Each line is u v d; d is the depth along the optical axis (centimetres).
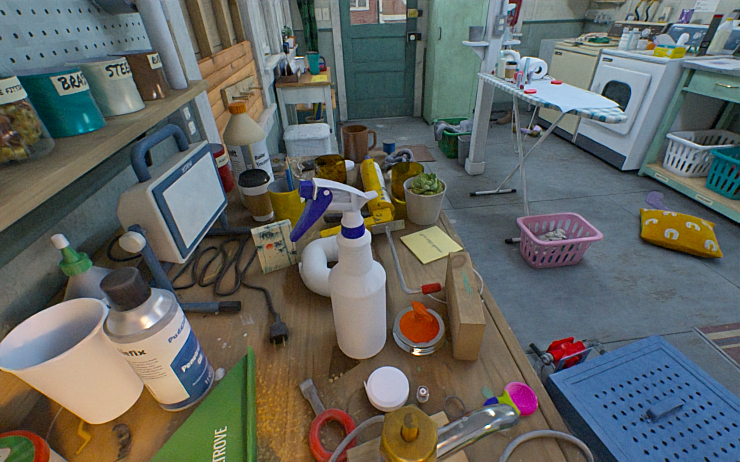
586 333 151.5
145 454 35.6
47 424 38.4
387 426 25.0
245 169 72.3
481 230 221.5
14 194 29.2
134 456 35.4
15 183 31.0
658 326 153.7
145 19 59.0
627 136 277.3
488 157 324.0
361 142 95.7
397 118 441.4
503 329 47.9
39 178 31.9
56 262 47.3
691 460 94.3
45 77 38.7
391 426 25.0
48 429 37.9
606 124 293.7
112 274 31.8
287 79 224.9
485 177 287.6
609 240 208.9
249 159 71.3
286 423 37.8
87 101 43.0
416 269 59.1
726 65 216.4
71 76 40.7
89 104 43.3
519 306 165.8
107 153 40.6
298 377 42.5
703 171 260.5
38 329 35.7
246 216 75.6
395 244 65.4
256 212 71.4
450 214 239.1
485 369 42.8
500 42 236.4
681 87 242.4
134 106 51.6
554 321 157.6
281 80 224.8
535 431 36.0
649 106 255.5
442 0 338.2
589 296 170.2
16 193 29.3
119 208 43.1
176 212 46.8
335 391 40.8
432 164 313.4
